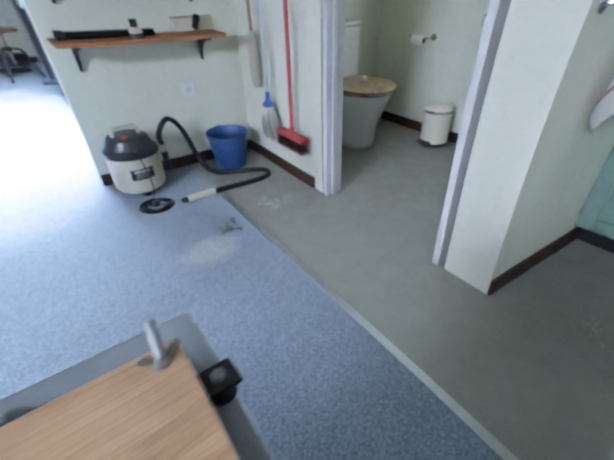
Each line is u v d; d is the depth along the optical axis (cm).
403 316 148.0
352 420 115.4
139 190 227.7
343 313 149.9
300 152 220.2
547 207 151.2
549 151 128.8
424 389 123.1
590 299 154.8
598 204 168.7
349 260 177.0
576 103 123.2
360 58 317.3
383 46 316.6
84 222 210.6
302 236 194.2
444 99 286.6
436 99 292.1
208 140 255.6
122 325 148.9
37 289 167.8
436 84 288.0
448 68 276.1
